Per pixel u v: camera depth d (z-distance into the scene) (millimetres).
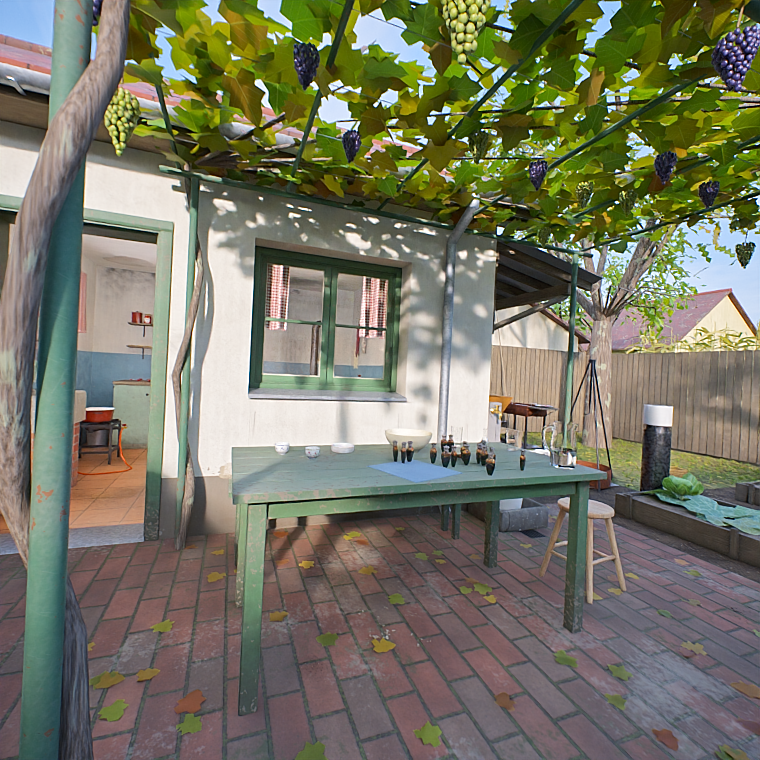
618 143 2112
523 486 1752
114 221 2487
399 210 3186
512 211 3172
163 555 2406
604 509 2264
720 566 2628
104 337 5620
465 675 1558
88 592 1987
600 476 1823
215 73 1772
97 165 2461
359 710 1373
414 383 3264
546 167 2155
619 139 2020
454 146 2112
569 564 1879
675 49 1450
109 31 632
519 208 3238
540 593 2185
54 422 615
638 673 1615
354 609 1954
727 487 4767
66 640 668
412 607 1995
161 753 1188
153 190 2572
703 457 6767
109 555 2373
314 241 2949
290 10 1479
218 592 2043
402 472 1643
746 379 6376
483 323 3491
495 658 1661
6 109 2185
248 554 1325
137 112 1192
